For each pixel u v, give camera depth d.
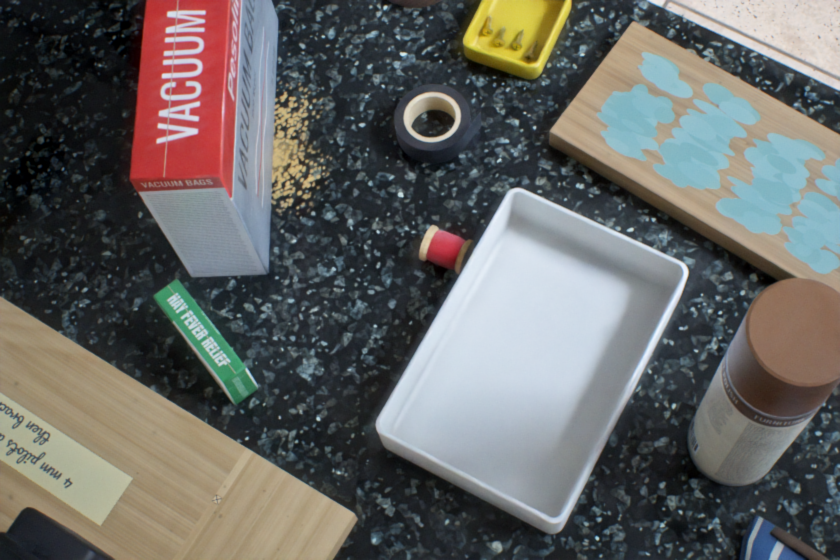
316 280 0.845
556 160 0.865
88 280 0.858
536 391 0.800
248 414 0.812
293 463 0.797
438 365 0.812
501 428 0.792
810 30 1.930
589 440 0.785
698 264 0.827
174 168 0.714
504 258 0.837
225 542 0.763
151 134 0.724
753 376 0.598
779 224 0.812
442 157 0.865
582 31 0.903
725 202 0.821
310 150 0.883
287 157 0.882
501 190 0.859
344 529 0.760
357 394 0.812
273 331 0.833
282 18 0.928
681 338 0.809
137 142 0.723
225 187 0.725
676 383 0.798
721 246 0.830
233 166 0.746
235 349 0.830
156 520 0.772
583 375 0.801
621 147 0.842
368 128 0.886
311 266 0.849
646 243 0.836
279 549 0.759
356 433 0.802
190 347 0.833
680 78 0.860
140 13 0.940
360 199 0.865
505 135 0.876
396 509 0.781
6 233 0.877
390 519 0.779
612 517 0.768
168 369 0.828
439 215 0.856
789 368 0.580
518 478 0.779
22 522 0.560
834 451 0.773
